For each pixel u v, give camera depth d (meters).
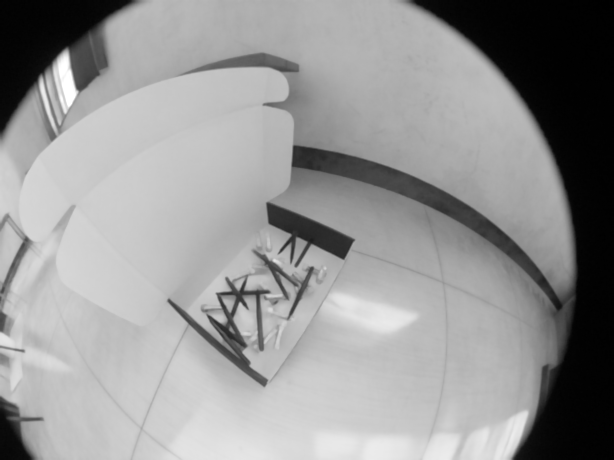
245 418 0.254
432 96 0.215
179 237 0.261
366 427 0.223
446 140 0.305
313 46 0.241
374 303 0.356
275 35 0.225
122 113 0.084
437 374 0.248
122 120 0.090
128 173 0.138
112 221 0.150
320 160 0.615
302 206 0.534
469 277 0.360
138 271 0.218
